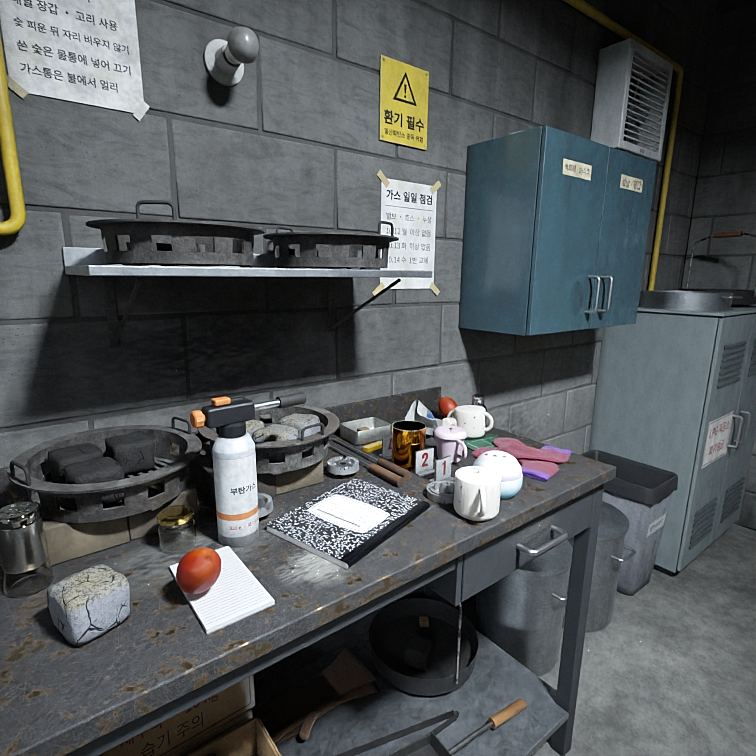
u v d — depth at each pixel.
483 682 1.362
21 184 0.810
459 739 1.195
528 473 1.071
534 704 1.294
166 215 0.986
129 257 0.749
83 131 0.875
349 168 1.224
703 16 2.216
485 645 1.499
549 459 1.127
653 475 2.022
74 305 0.918
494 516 0.871
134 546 0.781
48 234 0.871
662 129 1.932
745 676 1.575
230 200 1.057
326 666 1.412
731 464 2.220
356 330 1.330
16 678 0.526
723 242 2.432
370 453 1.196
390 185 1.309
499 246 1.412
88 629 0.568
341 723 1.234
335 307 1.280
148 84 0.923
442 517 0.885
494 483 0.852
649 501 1.815
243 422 0.765
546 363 1.943
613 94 1.751
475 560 0.876
